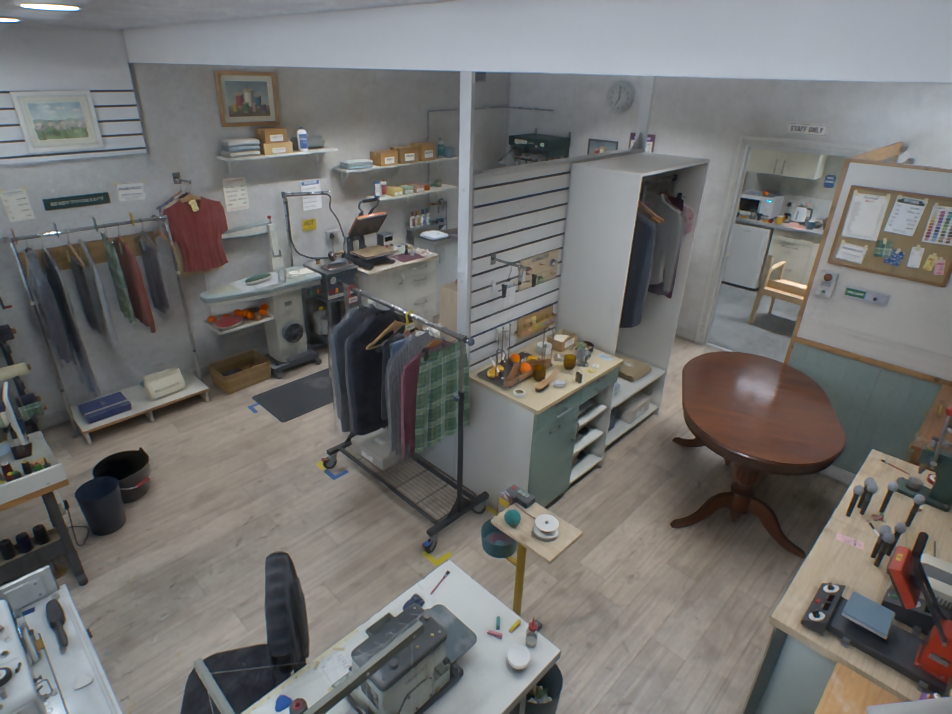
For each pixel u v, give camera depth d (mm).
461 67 1939
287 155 4957
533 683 1928
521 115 6888
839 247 3651
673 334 4509
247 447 4334
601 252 3682
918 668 1856
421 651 1699
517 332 3827
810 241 6964
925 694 1662
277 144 4879
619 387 4275
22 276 3844
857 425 3897
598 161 3752
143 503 3767
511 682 1909
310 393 5051
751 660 2835
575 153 6517
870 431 3851
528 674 1936
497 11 1770
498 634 2054
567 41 1634
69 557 3107
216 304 4714
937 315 3405
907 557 1847
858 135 4612
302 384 5188
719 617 3056
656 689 2694
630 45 1509
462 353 3028
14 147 3810
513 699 1858
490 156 7045
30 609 2151
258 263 5337
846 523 2499
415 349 3278
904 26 1117
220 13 2550
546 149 6262
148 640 2877
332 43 2393
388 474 4077
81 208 4205
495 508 3781
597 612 3071
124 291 4179
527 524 2433
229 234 4963
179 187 4633
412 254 6018
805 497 3932
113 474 3883
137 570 3271
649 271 3693
